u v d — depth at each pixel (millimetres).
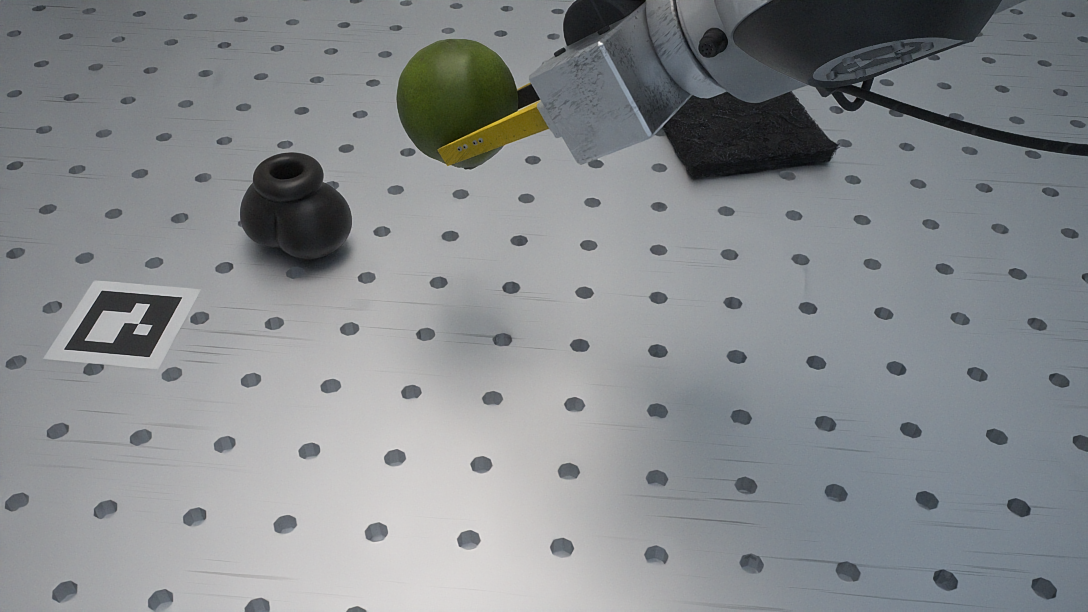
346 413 600
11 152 794
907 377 627
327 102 853
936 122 420
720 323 660
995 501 558
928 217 746
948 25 324
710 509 552
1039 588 529
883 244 722
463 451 580
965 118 847
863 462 577
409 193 760
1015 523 548
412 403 606
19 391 610
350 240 719
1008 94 876
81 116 833
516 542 535
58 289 677
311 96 860
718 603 510
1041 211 753
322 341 644
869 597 514
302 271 698
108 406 602
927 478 570
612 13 469
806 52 332
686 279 692
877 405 609
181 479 563
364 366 628
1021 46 939
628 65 453
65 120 828
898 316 667
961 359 639
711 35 431
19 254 712
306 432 589
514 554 530
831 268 702
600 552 531
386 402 607
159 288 679
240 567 522
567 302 674
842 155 804
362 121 832
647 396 613
